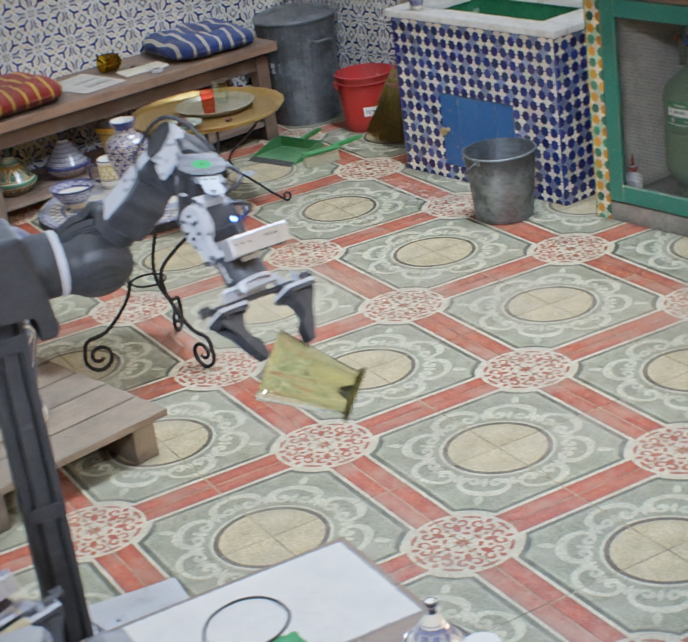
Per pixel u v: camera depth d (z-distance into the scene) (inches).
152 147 86.40
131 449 166.79
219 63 260.60
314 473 160.33
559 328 185.63
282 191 245.89
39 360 183.38
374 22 273.93
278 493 157.43
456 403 170.91
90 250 88.74
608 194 215.40
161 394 182.38
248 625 85.84
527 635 130.16
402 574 140.99
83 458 169.80
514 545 143.14
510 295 196.57
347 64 284.01
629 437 159.15
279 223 78.47
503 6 240.76
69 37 261.83
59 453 160.55
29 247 88.56
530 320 188.79
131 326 202.57
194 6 275.56
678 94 200.12
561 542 142.63
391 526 148.85
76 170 253.75
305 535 149.29
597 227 214.64
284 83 275.89
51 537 94.68
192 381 184.65
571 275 200.12
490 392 172.35
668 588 133.90
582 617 131.56
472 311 193.42
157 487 161.70
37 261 88.19
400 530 147.98
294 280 79.92
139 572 146.83
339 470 160.26
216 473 162.94
